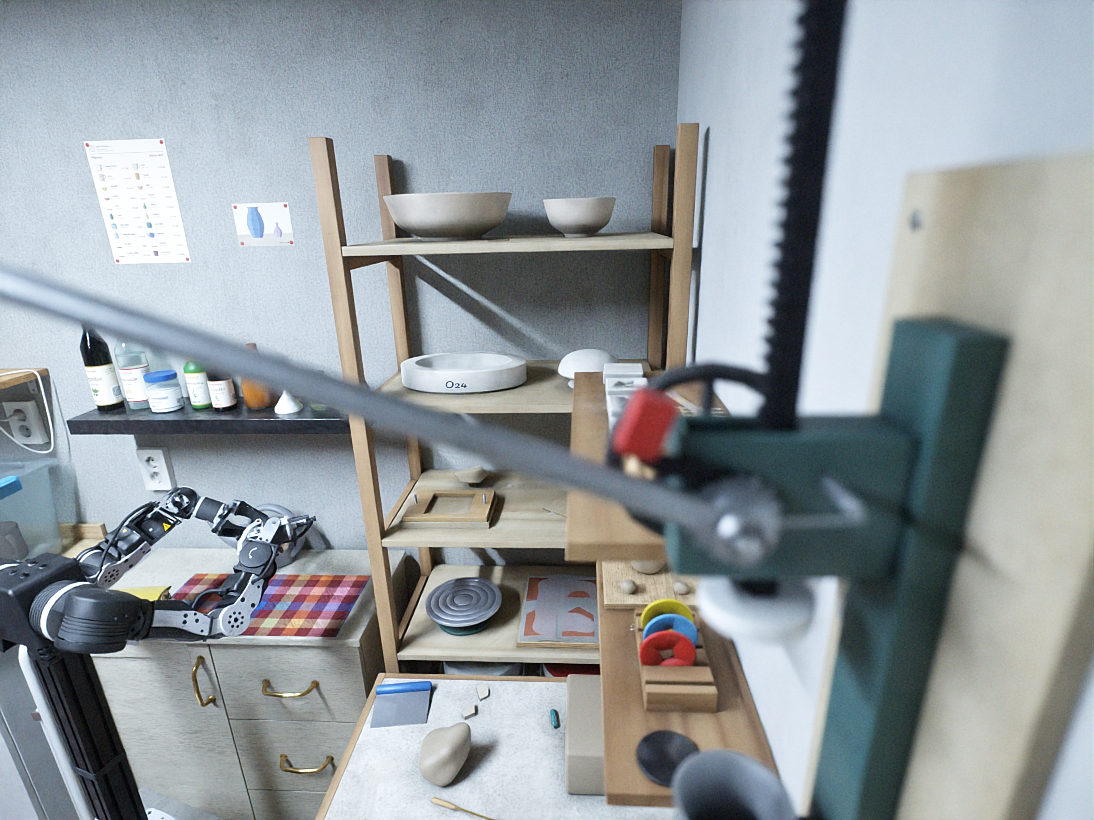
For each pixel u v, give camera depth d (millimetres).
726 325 912
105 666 1521
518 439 303
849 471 318
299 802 1636
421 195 1132
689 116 1215
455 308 1553
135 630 1044
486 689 1343
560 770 1150
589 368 1248
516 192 1447
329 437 1701
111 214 1523
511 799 1096
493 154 1421
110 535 1348
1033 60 291
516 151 1416
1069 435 249
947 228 331
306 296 1566
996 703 294
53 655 1022
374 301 1559
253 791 1632
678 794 439
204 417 1501
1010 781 284
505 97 1379
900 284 380
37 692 1486
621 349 1563
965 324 309
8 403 1698
